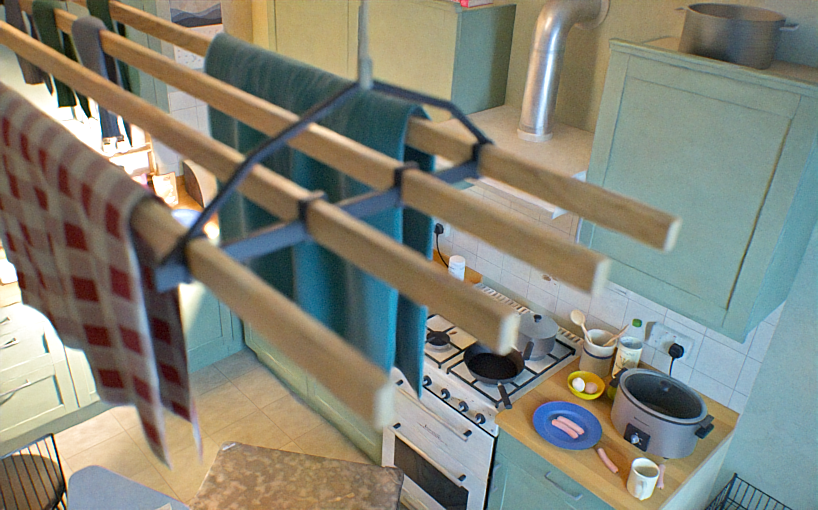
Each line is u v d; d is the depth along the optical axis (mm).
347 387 401
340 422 3410
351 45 2836
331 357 405
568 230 2714
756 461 2438
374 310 904
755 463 2443
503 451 2538
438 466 2761
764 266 1869
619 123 2061
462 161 711
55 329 864
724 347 2380
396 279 518
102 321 721
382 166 663
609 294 2667
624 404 2318
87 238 666
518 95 2692
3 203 863
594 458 2286
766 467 2416
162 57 955
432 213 631
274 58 931
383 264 524
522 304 3040
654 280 2135
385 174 663
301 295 999
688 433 2220
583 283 528
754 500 2494
